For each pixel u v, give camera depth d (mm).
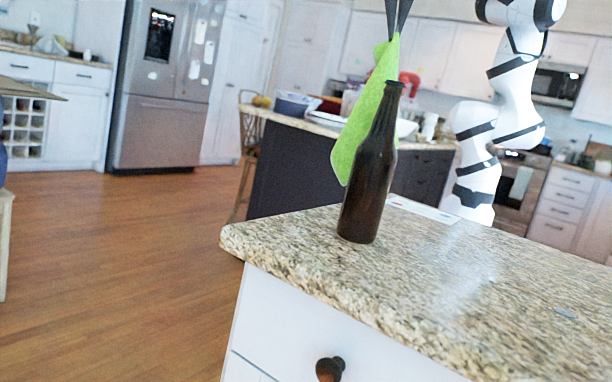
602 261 4103
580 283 686
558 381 390
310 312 546
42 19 3682
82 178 3546
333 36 5593
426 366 467
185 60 3958
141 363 1613
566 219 4247
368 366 505
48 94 1613
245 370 613
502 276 637
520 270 684
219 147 4917
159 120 3928
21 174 3318
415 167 2819
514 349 430
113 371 1543
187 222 3108
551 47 4503
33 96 1505
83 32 3835
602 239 4099
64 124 3457
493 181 1275
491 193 1283
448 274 596
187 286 2234
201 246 2757
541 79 4517
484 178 1267
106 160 3821
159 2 3580
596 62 4298
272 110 2661
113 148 3754
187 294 2158
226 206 3664
